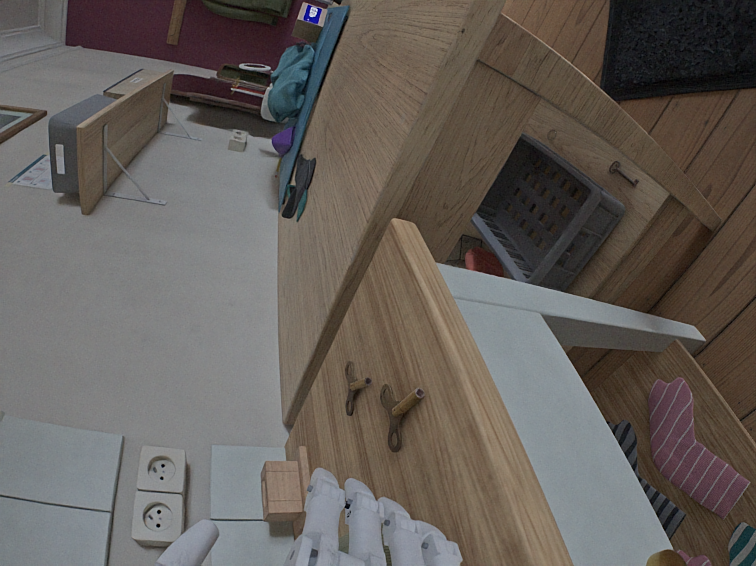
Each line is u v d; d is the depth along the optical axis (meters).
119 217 0.782
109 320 0.574
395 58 0.343
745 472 0.334
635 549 0.152
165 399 0.522
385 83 0.358
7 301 0.484
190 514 0.409
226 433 0.528
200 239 0.850
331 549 0.103
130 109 0.844
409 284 0.247
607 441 0.219
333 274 0.417
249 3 1.940
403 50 0.325
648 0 0.671
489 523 0.140
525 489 0.138
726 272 0.540
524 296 0.330
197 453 0.482
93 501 0.346
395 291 0.265
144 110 0.969
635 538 0.159
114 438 0.423
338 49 0.678
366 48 0.463
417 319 0.231
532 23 1.144
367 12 0.507
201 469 0.466
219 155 1.234
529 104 0.343
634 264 0.599
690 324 0.604
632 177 0.597
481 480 0.151
